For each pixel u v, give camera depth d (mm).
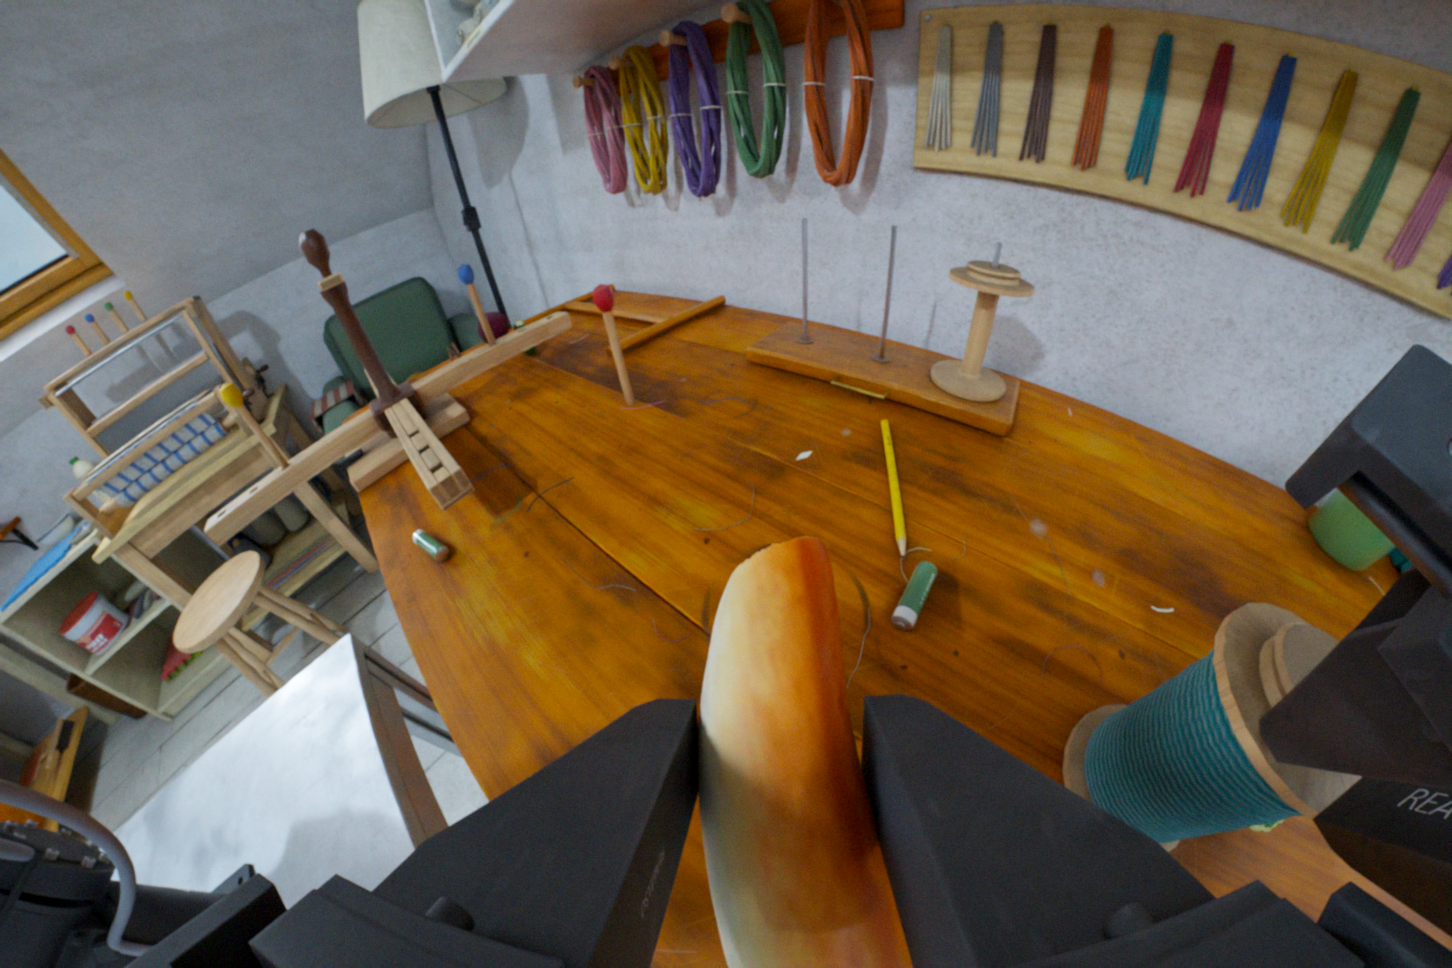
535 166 810
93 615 509
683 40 385
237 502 296
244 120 542
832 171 416
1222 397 291
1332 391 197
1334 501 189
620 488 347
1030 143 289
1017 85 263
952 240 420
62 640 430
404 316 1276
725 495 329
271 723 203
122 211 407
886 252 485
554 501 342
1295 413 235
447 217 1322
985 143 317
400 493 375
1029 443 349
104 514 480
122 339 516
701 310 649
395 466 411
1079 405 395
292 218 892
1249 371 258
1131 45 177
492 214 1075
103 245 406
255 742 190
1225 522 246
